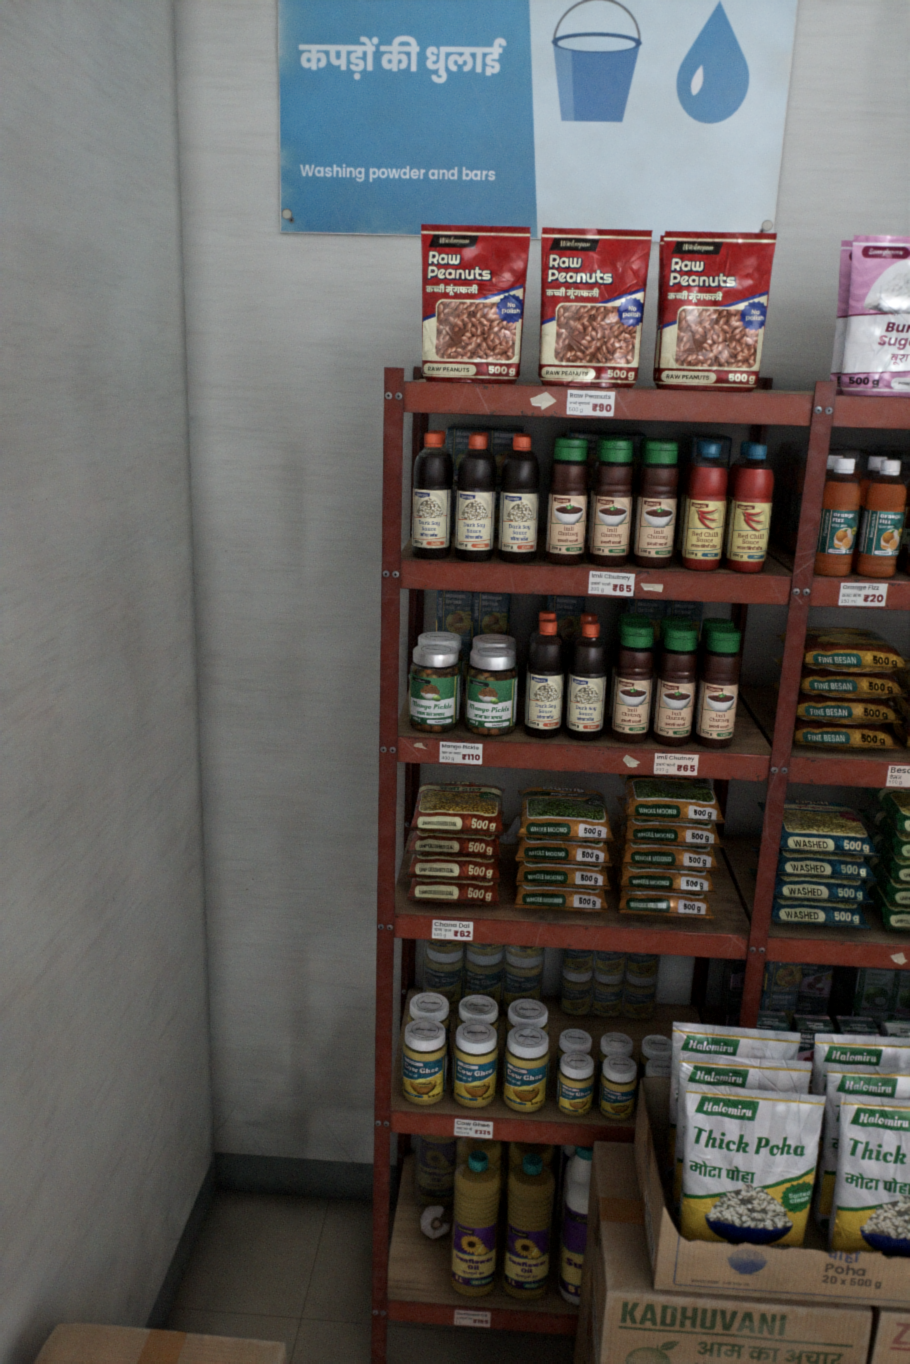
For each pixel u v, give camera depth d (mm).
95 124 1481
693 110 1757
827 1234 1538
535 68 1756
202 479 1983
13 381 1280
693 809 1716
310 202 1835
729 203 1791
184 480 1946
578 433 1776
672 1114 1648
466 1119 1843
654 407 1503
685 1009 2175
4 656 1291
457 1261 1965
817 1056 1617
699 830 1731
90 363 1503
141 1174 1894
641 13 1724
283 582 2026
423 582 1593
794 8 1707
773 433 1892
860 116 1748
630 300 1497
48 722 1423
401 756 1670
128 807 1740
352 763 2116
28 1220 1436
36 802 1399
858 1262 1466
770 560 1693
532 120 1777
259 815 2160
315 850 2173
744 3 1710
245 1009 2285
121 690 1683
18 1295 1417
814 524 1526
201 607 2050
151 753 1839
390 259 1857
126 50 1578
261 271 1877
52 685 1430
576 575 1574
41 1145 1466
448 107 1780
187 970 2114
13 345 1276
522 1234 1935
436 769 2107
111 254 1559
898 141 1754
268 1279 2188
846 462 1539
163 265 1781
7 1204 1371
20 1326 1427
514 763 1660
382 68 1771
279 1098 2341
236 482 1980
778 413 1493
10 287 1262
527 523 1583
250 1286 2170
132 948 1791
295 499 1981
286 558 2013
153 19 1681
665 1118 1745
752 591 1563
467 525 1587
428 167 1807
